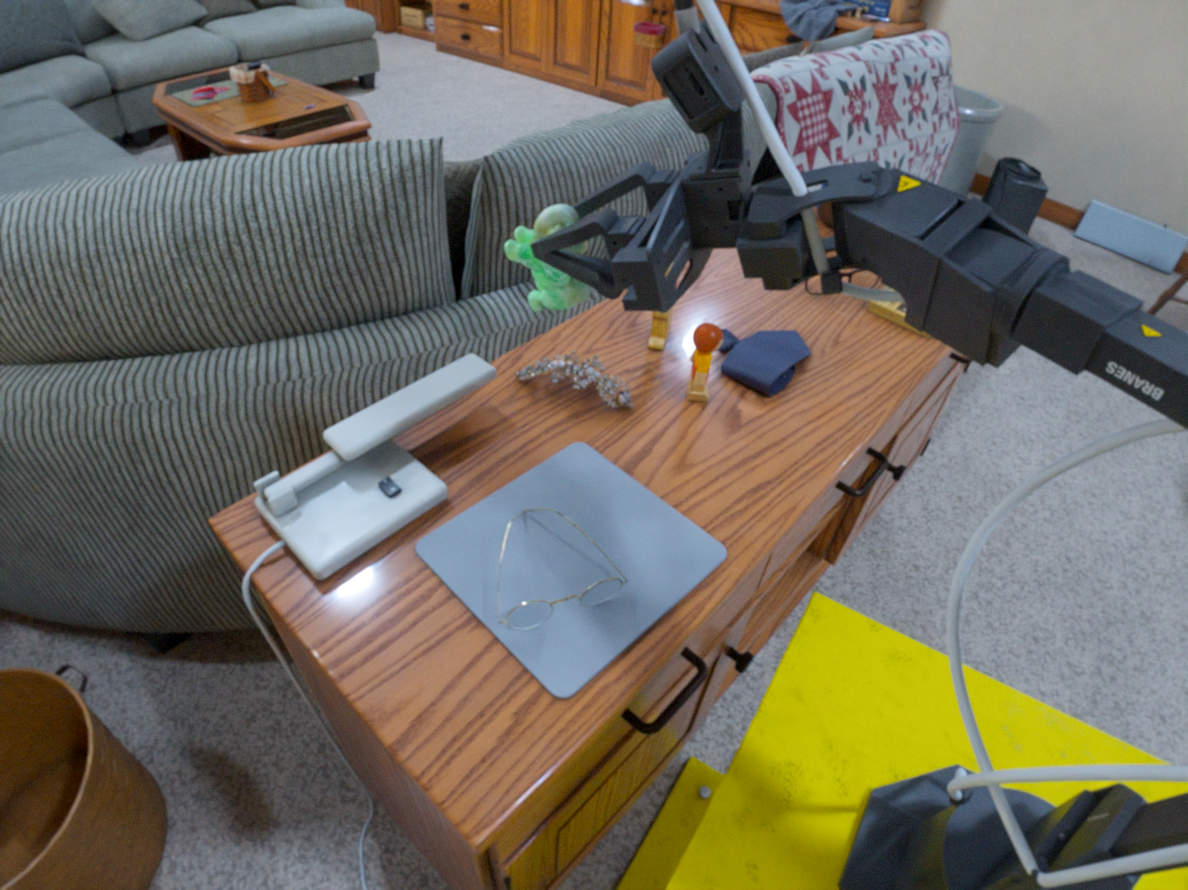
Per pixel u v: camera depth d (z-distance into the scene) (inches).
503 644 21.65
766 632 51.14
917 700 23.49
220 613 44.47
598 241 42.12
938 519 64.38
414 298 37.94
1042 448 72.95
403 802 30.07
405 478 25.76
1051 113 113.83
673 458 28.48
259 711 47.32
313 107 100.66
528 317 39.35
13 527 36.91
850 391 32.50
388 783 30.40
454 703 20.13
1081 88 108.43
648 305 14.81
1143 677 51.73
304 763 44.80
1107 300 10.66
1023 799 17.81
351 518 24.17
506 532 23.42
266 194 31.41
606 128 40.82
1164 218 108.69
